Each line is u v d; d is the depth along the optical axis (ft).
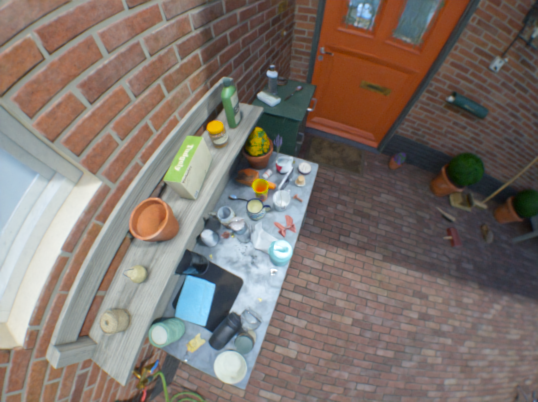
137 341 1.319
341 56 4.923
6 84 0.416
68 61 0.696
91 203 1.213
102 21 0.758
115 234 1.456
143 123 1.500
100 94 1.002
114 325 1.200
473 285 4.900
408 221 6.051
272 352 4.276
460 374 3.588
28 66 0.488
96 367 1.375
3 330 0.590
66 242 1.044
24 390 0.520
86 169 1.103
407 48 3.901
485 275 5.024
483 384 3.250
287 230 2.967
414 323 4.516
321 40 4.665
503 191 5.840
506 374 3.194
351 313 4.741
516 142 4.008
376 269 5.308
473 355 3.805
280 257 2.035
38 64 0.540
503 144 4.363
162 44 1.300
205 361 2.072
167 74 1.523
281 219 3.050
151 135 1.641
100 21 0.744
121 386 1.799
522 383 2.803
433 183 6.462
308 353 4.272
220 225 2.979
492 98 3.536
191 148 1.809
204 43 1.780
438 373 3.728
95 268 1.286
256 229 2.823
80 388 1.106
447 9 2.608
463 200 5.960
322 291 5.030
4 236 0.797
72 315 1.063
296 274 5.245
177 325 2.122
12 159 0.798
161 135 1.767
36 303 0.807
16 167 0.844
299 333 4.513
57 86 0.701
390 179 6.850
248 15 2.277
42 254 0.982
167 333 1.856
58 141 0.837
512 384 2.927
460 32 2.772
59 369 0.909
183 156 1.761
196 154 1.820
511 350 3.580
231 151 2.314
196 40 1.648
